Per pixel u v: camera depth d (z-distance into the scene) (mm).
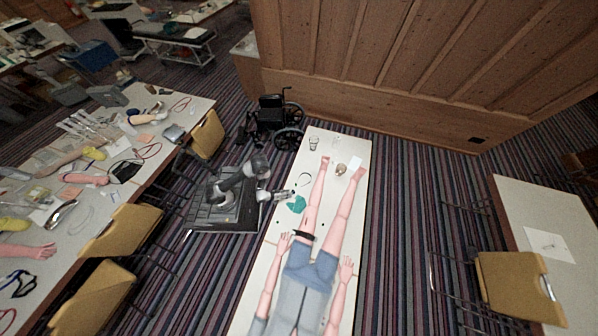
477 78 1619
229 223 1158
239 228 1449
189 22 3398
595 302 968
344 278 1021
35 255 1070
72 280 1632
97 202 1328
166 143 1656
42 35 2971
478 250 1771
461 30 1373
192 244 1818
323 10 1611
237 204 1208
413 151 2484
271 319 843
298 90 2478
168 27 3040
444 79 1767
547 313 834
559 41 1256
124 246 1223
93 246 997
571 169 2274
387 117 2368
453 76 1715
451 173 2281
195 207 1645
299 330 785
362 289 1601
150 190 2162
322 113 2715
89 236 1189
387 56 1753
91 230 1212
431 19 1412
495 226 1902
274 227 1225
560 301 976
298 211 1274
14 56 2754
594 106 3066
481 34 1383
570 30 1190
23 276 1052
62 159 1478
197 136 1512
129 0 3607
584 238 1164
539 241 1154
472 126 2056
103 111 1926
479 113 1895
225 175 1326
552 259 1097
